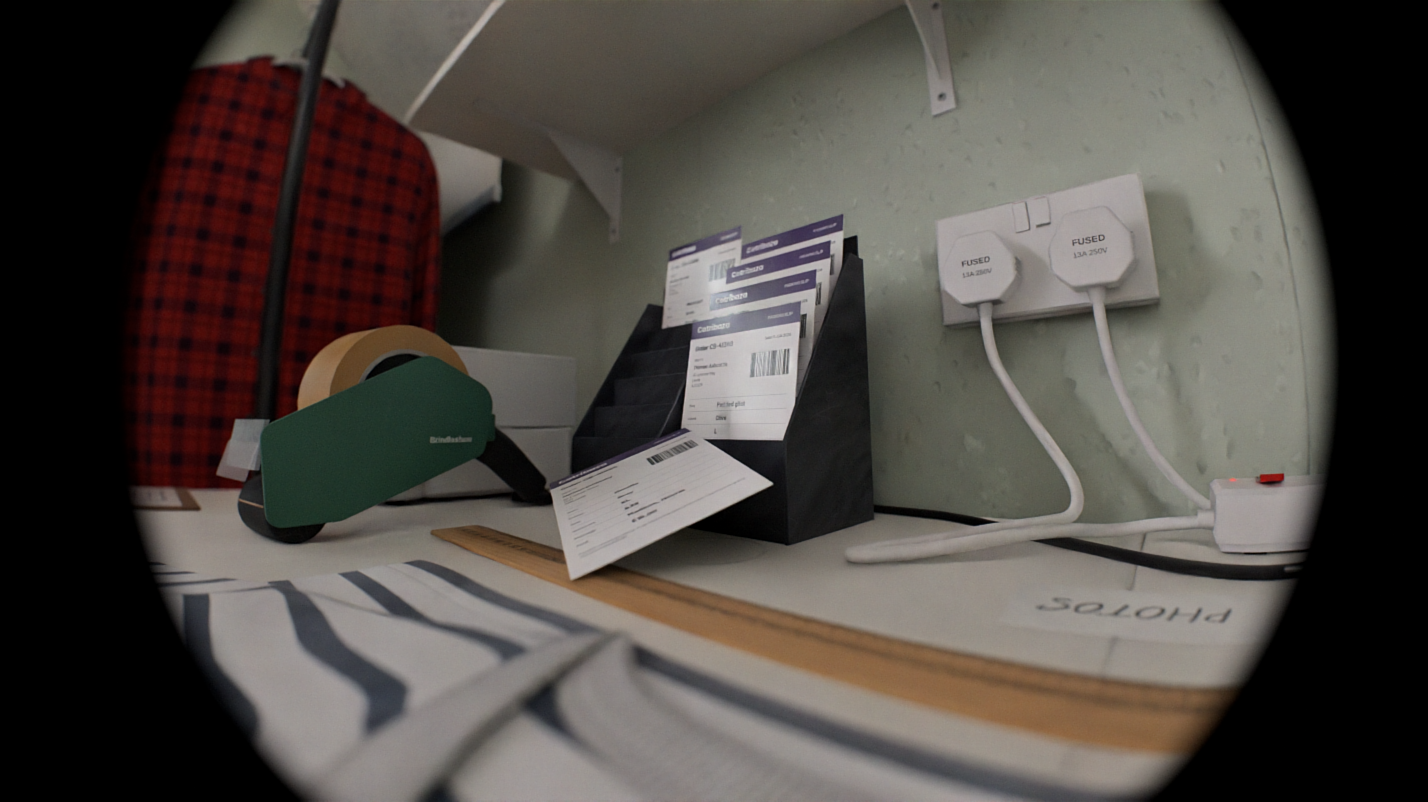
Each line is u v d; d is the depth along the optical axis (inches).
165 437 22.10
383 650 5.00
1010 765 3.79
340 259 29.56
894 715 4.75
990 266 14.38
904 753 3.60
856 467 14.79
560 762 3.44
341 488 12.22
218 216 24.69
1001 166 16.31
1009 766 3.78
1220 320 12.13
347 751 3.16
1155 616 6.44
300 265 27.90
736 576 9.74
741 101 24.41
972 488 16.21
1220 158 12.18
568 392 23.23
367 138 31.03
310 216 28.41
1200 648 5.28
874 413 18.68
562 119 26.69
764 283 15.96
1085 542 10.25
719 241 20.58
